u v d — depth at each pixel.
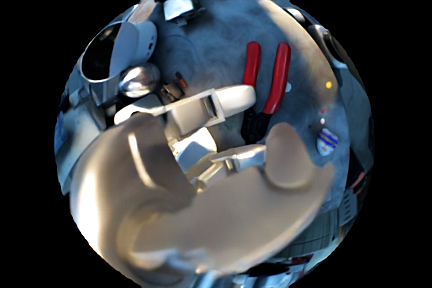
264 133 0.169
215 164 0.096
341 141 0.119
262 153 0.099
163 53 0.133
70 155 0.174
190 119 0.071
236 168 0.103
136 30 0.070
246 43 0.100
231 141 0.210
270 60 0.105
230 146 0.219
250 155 0.097
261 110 0.155
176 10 0.060
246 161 0.098
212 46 0.115
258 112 0.158
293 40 0.073
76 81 0.194
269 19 0.063
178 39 0.114
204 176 0.087
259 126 0.165
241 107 0.081
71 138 0.194
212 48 0.117
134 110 0.146
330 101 0.098
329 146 0.110
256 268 0.177
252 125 0.164
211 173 0.088
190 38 0.111
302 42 0.068
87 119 0.296
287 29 0.064
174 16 0.068
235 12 0.070
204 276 0.168
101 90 0.314
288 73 0.107
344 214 0.685
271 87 0.121
